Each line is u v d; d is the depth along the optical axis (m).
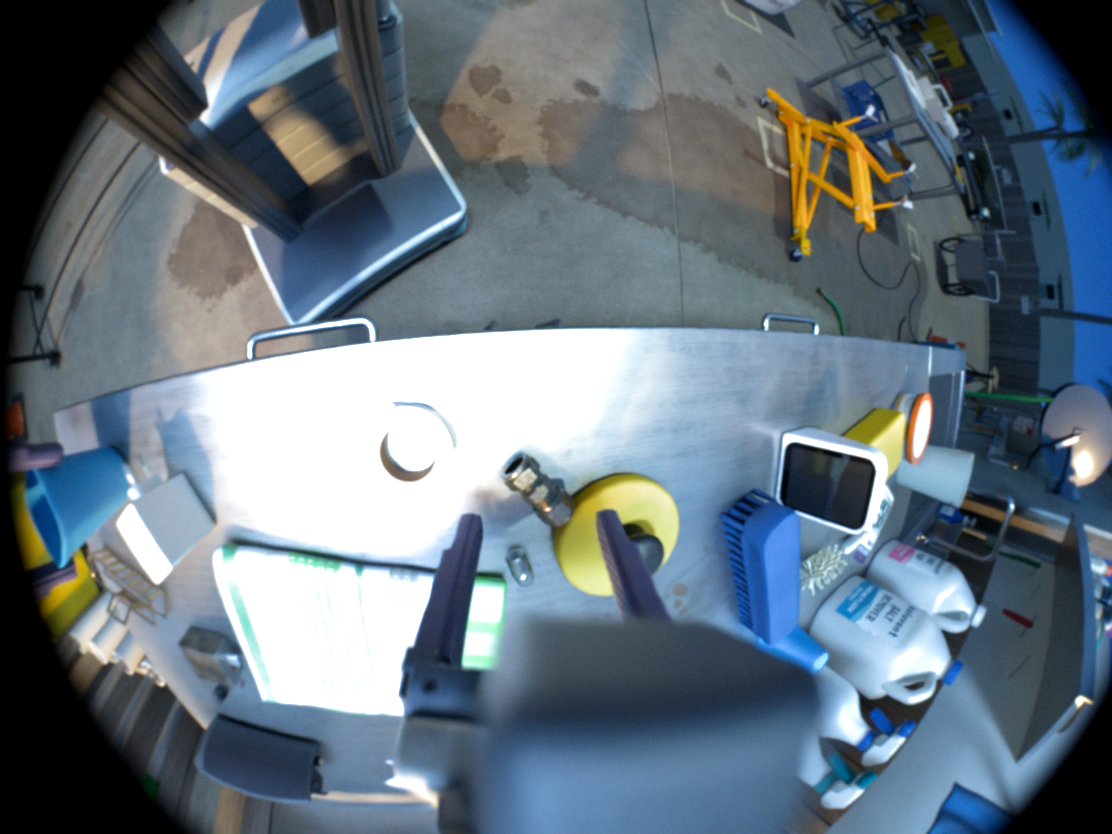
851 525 0.267
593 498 0.240
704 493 0.303
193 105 0.111
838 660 0.406
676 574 0.309
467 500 0.225
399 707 0.203
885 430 0.359
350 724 0.204
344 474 0.190
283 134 0.366
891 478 0.507
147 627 0.101
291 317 0.645
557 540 0.243
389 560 0.209
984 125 3.095
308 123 0.393
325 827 0.145
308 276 0.645
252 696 0.158
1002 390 4.802
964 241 2.275
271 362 0.160
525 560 0.233
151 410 0.116
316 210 0.615
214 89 0.175
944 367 0.608
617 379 0.252
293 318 0.648
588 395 0.246
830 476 0.286
